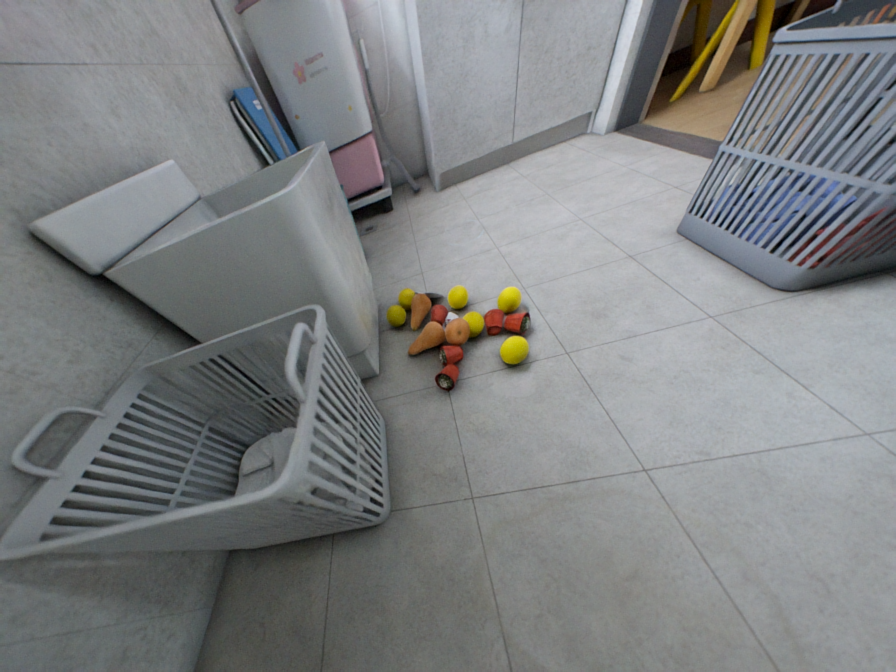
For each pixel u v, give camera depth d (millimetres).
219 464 494
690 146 851
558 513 385
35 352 317
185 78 660
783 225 494
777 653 263
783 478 336
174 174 530
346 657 362
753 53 1026
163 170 507
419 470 489
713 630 283
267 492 192
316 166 430
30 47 373
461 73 992
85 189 402
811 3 1168
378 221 1326
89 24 459
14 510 279
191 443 479
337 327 509
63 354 340
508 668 311
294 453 206
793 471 337
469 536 402
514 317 583
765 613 279
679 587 308
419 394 594
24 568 277
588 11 905
